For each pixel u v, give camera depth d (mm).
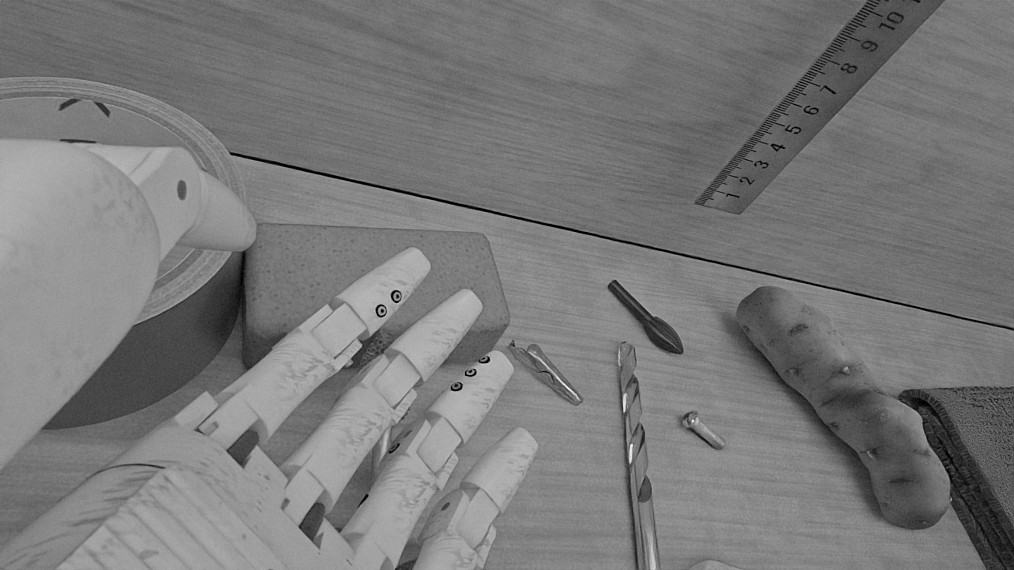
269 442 216
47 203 57
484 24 240
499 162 298
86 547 66
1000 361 429
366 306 159
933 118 291
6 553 71
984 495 311
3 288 52
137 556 70
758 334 318
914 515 279
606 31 246
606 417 276
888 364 378
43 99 203
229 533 85
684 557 249
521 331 287
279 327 206
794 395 330
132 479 84
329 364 145
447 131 281
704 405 302
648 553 235
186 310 184
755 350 340
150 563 72
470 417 167
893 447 287
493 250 312
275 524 101
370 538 128
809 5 241
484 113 274
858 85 232
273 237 224
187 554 76
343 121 274
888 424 289
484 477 162
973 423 335
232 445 116
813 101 237
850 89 234
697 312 341
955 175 323
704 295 352
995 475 317
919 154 310
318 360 142
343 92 262
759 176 268
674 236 351
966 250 377
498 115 276
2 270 52
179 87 255
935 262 386
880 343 389
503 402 261
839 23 248
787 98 235
